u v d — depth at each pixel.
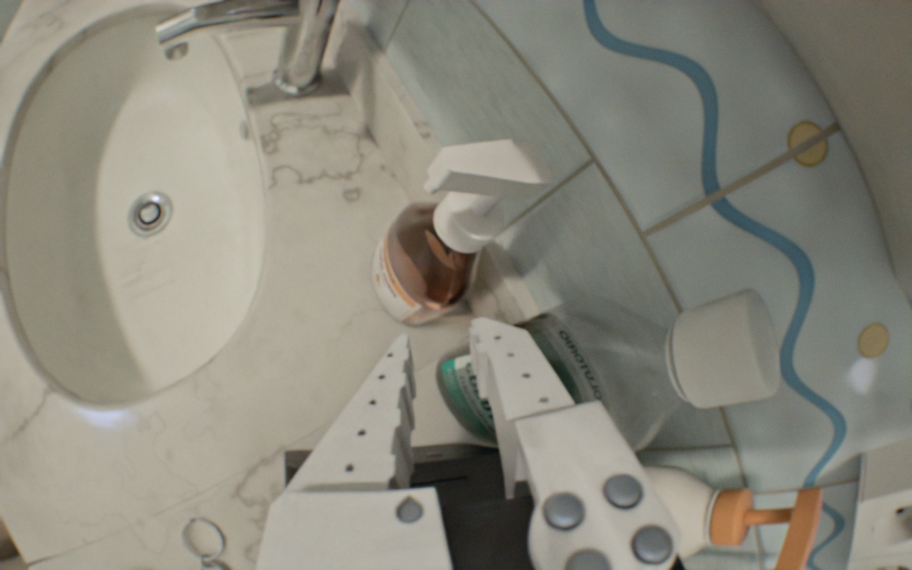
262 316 0.216
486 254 0.255
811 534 0.074
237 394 0.191
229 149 0.364
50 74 0.157
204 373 0.184
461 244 0.179
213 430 0.175
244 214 0.360
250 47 0.277
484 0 0.184
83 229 0.254
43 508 0.073
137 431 0.146
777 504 0.143
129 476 0.131
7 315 0.101
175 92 0.349
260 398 0.197
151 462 0.144
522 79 0.193
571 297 0.232
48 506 0.077
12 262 0.127
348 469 0.062
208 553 0.139
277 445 0.192
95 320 0.240
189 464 0.158
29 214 0.165
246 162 0.335
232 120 0.338
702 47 0.114
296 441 0.199
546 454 0.052
